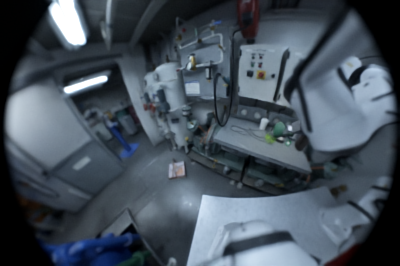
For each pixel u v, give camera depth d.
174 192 0.982
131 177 1.111
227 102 0.988
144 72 1.080
